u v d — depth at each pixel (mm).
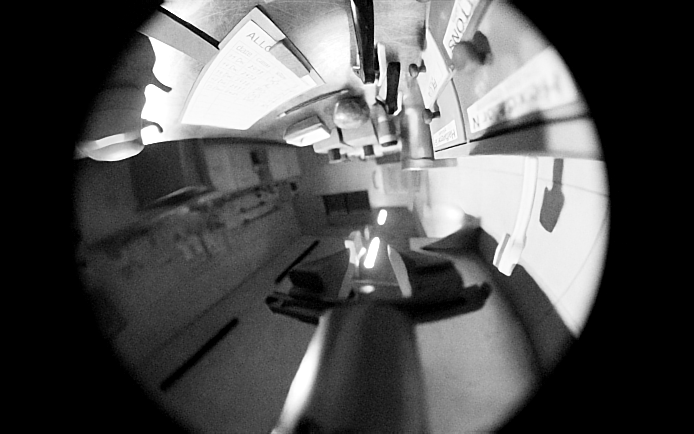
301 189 3443
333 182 2974
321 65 121
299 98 195
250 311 1435
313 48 87
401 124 370
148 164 280
